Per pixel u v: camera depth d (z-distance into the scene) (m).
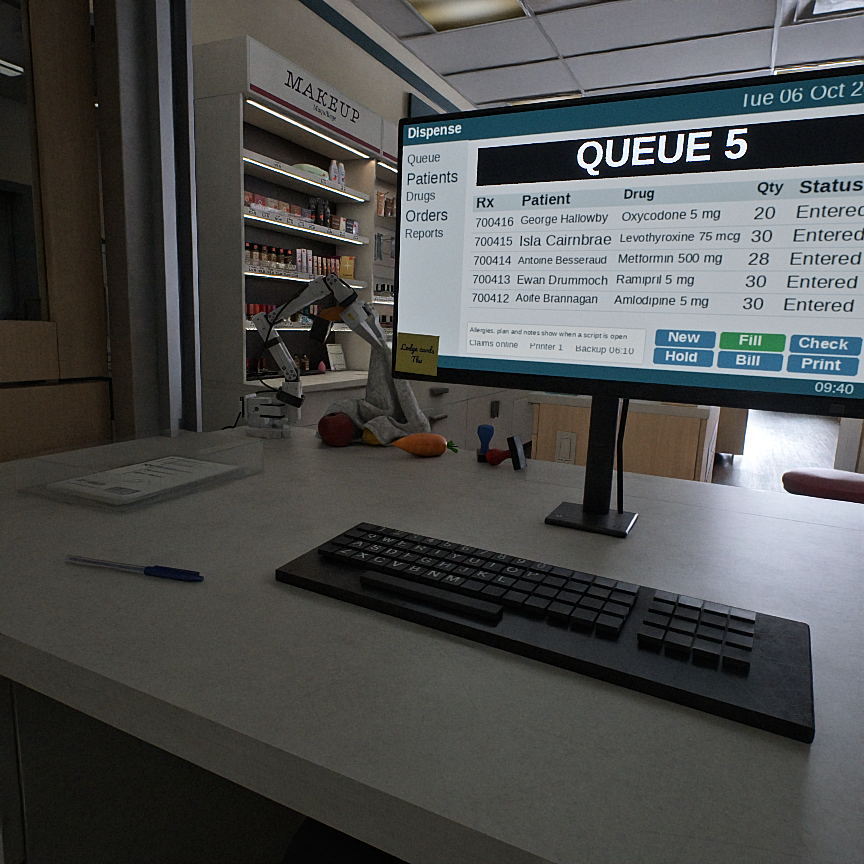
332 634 0.481
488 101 4.832
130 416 1.172
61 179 1.063
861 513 0.877
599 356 0.696
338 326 3.214
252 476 0.942
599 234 0.678
